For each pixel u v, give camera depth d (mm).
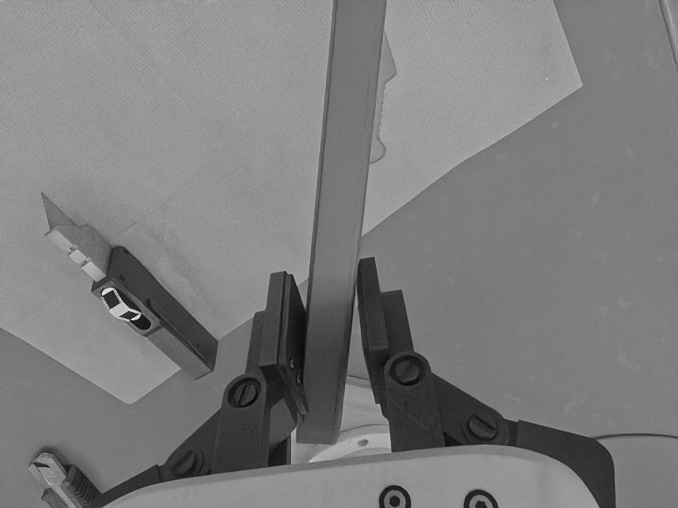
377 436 361
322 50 237
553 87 265
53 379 318
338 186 132
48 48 216
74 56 221
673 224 326
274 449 129
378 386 120
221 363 332
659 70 269
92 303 292
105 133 243
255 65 237
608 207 312
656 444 458
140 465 372
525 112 270
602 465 98
